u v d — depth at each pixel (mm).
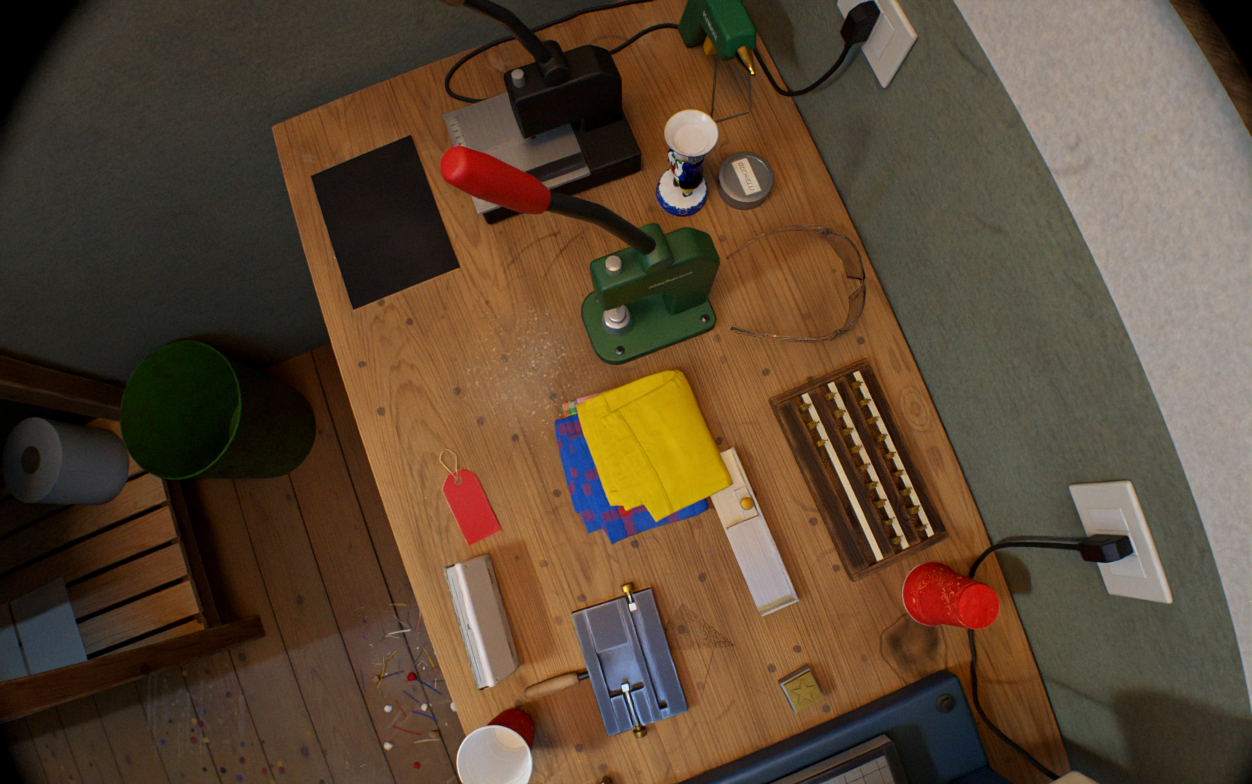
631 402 739
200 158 842
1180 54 317
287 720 1526
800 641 743
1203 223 354
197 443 1471
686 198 791
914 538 743
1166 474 460
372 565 1578
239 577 1568
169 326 1230
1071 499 589
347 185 804
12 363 1014
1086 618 622
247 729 1521
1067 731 722
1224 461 400
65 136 680
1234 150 310
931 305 713
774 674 738
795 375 782
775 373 782
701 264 625
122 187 819
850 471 752
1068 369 533
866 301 795
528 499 760
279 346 1540
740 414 775
